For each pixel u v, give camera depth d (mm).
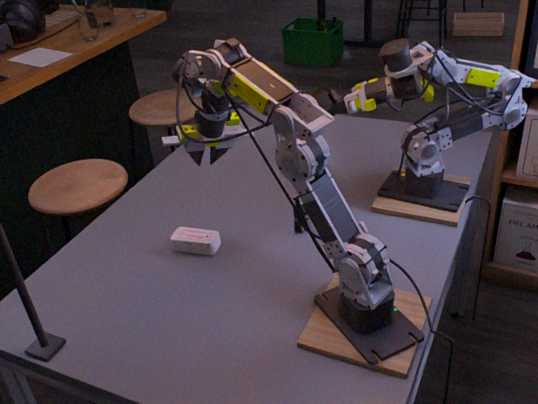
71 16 2691
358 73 4292
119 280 1391
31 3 2401
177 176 1776
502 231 2197
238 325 1231
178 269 1405
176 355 1178
